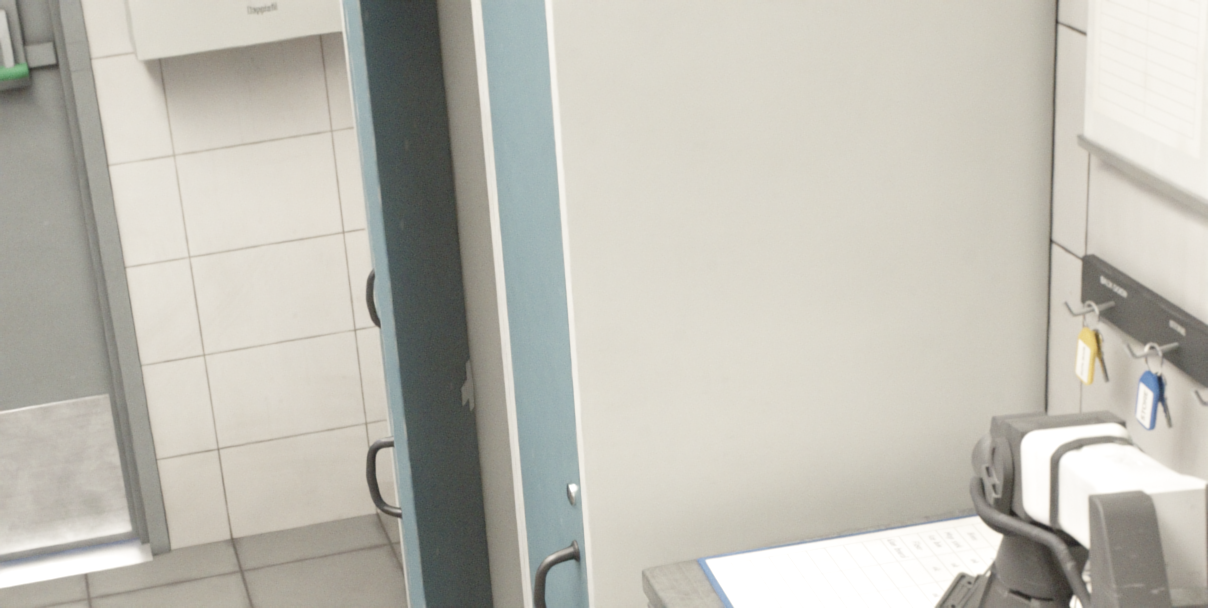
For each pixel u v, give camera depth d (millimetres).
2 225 4054
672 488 1980
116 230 4026
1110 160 1781
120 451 4281
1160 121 1695
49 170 4029
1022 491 1356
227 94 3976
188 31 3743
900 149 1889
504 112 2026
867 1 1828
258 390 4221
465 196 2441
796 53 1834
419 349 2320
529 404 2148
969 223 1930
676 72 1821
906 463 2017
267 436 4264
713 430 1964
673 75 1821
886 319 1953
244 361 4192
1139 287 1790
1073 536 1293
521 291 2091
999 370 1997
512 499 2606
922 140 1889
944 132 1890
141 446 4208
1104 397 1908
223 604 4085
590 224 1860
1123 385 1869
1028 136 1907
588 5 1783
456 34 2364
